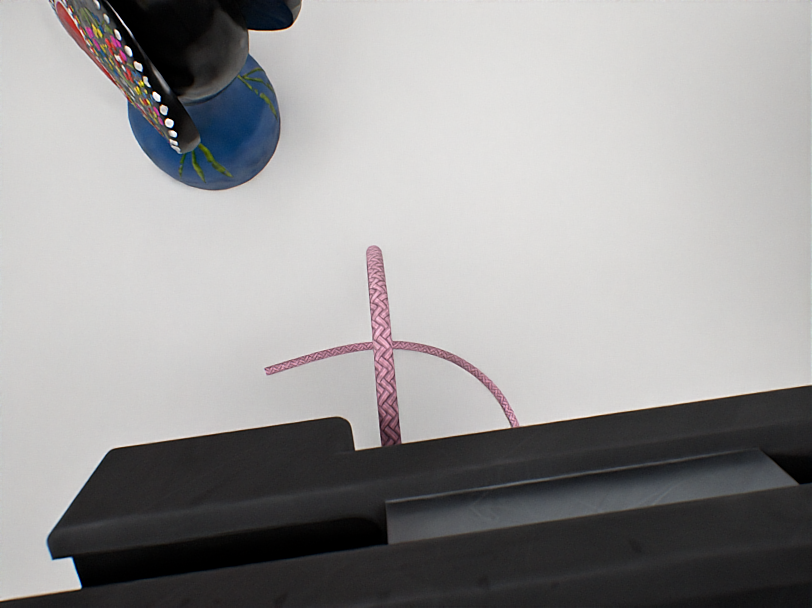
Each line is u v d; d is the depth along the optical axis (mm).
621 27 326
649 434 69
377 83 319
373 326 126
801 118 322
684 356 307
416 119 317
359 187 312
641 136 319
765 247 314
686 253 313
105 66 209
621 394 304
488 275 309
